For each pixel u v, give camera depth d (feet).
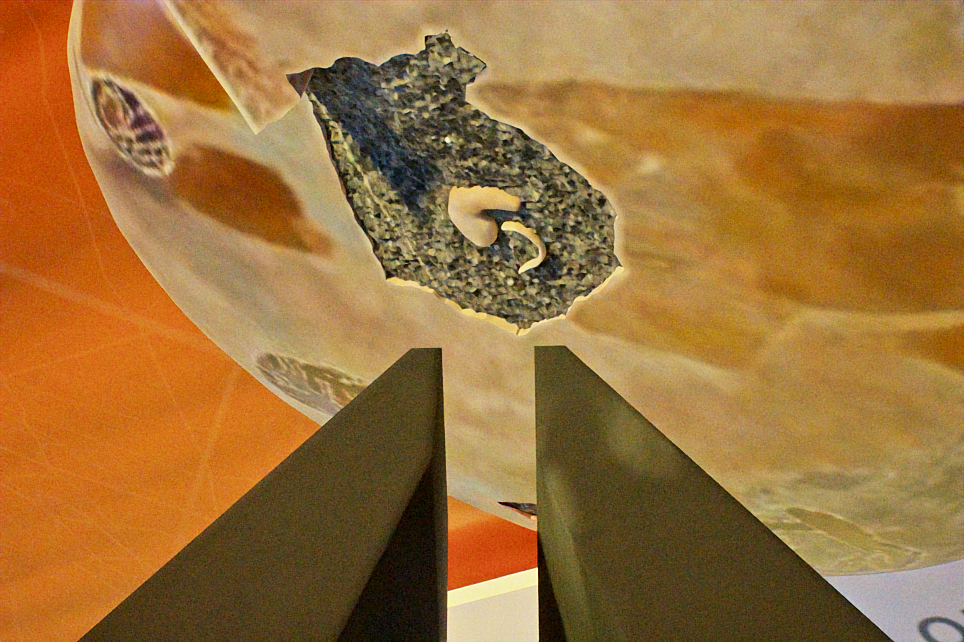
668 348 0.541
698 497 0.386
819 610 0.347
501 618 0.737
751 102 0.479
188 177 0.569
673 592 0.354
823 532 0.583
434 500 0.411
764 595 0.352
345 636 0.347
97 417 0.767
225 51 0.508
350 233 0.558
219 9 0.501
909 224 0.493
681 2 0.467
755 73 0.474
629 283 0.529
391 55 0.495
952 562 0.648
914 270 0.502
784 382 0.537
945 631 0.670
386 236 0.555
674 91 0.482
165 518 0.794
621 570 0.361
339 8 0.491
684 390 0.552
